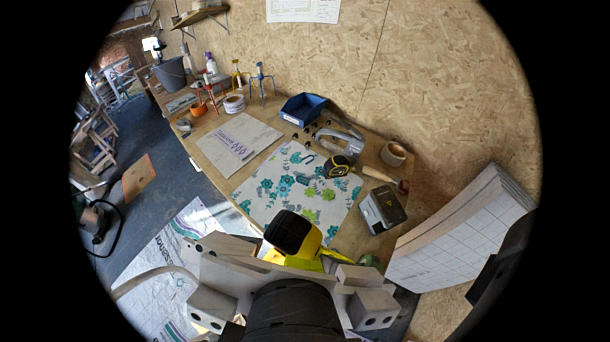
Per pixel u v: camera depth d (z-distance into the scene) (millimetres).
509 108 205
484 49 182
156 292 576
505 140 259
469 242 365
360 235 344
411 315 622
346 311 72
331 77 601
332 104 697
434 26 247
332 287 75
